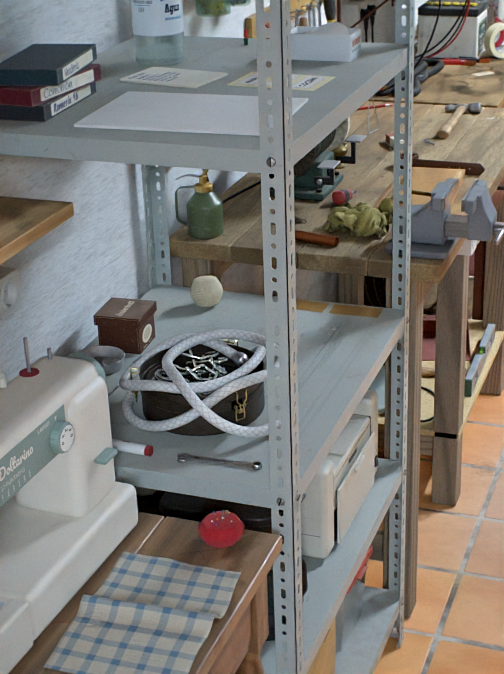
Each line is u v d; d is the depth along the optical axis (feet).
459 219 8.520
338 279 13.048
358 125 11.644
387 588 9.559
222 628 5.510
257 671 6.332
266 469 6.488
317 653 7.820
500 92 12.625
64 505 5.871
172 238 8.975
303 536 7.652
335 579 7.536
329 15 11.765
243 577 5.852
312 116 6.113
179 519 6.326
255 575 5.865
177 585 5.807
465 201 8.232
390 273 8.455
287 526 6.344
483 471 11.573
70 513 5.883
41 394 5.568
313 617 7.205
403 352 8.462
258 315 8.327
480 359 11.692
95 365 6.006
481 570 10.153
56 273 7.650
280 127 5.516
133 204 8.567
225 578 5.842
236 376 6.825
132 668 5.275
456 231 8.504
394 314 8.268
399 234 8.140
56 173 7.513
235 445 6.730
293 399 6.091
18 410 5.430
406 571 9.440
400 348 8.730
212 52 7.591
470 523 10.788
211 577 5.852
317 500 7.512
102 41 7.880
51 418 5.526
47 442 5.519
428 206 8.443
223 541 6.009
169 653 5.357
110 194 8.221
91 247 8.049
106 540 5.922
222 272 9.468
